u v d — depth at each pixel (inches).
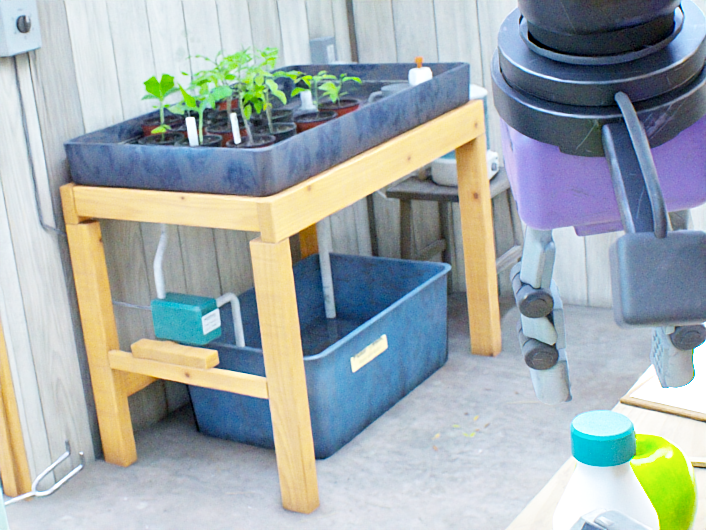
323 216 100.70
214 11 127.91
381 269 131.24
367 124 106.34
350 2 147.08
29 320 109.40
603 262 135.26
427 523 97.36
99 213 107.68
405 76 126.29
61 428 113.14
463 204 125.04
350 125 104.13
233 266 132.46
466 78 120.52
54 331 111.89
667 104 13.79
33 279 109.56
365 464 108.67
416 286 128.85
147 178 103.36
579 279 137.68
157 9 120.91
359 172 104.75
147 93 120.33
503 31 15.11
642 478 27.65
